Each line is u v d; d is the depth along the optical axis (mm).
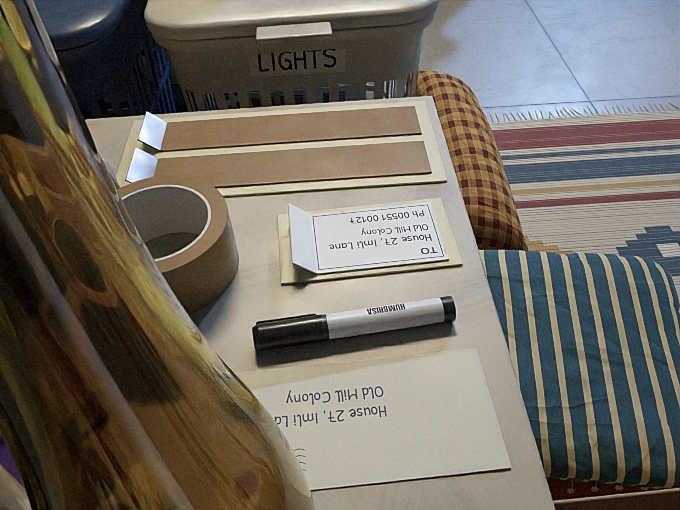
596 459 688
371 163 530
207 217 451
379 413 365
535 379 729
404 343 401
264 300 432
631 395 727
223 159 543
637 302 804
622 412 714
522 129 1348
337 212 487
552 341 763
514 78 1506
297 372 388
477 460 342
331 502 330
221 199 437
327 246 461
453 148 1067
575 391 727
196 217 466
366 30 654
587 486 737
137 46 791
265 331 391
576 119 1370
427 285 435
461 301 424
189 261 395
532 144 1308
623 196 1181
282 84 709
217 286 428
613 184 1207
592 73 1509
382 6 644
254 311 425
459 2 1820
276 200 506
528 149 1297
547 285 814
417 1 650
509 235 1010
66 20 650
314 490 335
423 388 376
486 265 849
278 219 487
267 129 572
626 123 1349
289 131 568
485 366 386
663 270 852
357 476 339
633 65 1529
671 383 737
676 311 806
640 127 1336
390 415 364
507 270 836
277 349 402
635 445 692
